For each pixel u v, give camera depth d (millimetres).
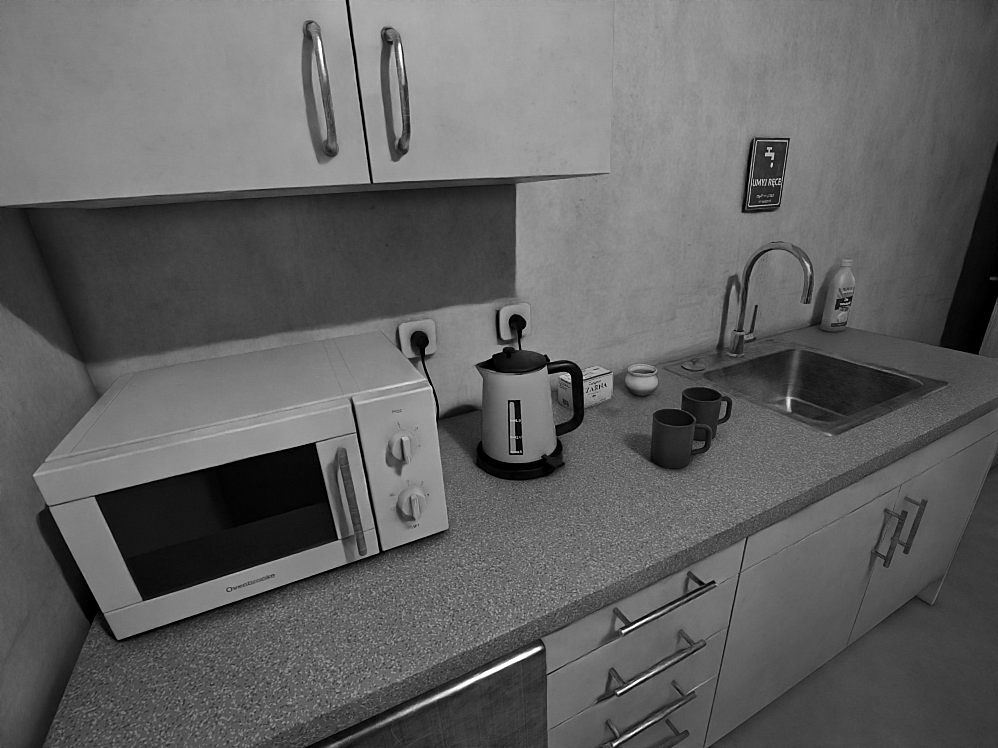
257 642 580
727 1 1142
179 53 488
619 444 990
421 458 680
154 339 850
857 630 1297
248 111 531
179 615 597
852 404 1366
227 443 556
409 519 705
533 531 750
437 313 1076
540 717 671
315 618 611
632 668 815
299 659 555
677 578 783
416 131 616
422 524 719
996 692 1285
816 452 915
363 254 964
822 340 1549
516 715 643
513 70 644
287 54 529
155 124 498
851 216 1632
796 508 806
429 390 651
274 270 902
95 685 531
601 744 857
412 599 634
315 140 569
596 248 1207
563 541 724
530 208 1092
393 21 564
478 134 652
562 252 1167
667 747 892
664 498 809
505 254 1102
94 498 513
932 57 1559
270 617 616
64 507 502
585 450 976
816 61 1332
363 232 950
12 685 474
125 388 709
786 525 894
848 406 1377
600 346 1317
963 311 2278
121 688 527
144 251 802
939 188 1831
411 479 684
